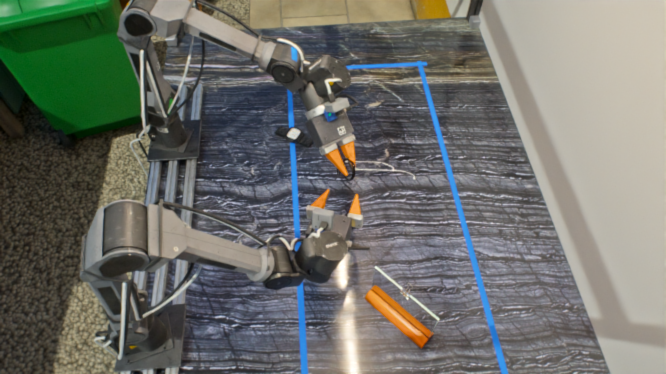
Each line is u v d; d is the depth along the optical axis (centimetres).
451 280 106.9
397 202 117.9
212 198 118.6
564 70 104.9
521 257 109.9
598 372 96.3
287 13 296.2
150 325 89.9
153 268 66.6
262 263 79.6
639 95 81.9
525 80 123.8
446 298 104.6
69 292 198.8
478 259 109.6
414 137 129.0
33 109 253.6
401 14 295.7
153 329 90.7
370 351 98.6
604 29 90.1
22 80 196.6
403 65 143.9
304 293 105.3
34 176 230.3
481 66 143.6
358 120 132.2
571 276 107.4
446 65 143.9
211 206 117.4
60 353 185.4
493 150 126.6
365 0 303.1
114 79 211.4
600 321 98.3
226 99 136.5
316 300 104.4
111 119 228.2
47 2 177.9
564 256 110.0
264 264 79.6
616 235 91.0
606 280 95.2
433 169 123.3
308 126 100.4
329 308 103.5
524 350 98.6
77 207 220.9
